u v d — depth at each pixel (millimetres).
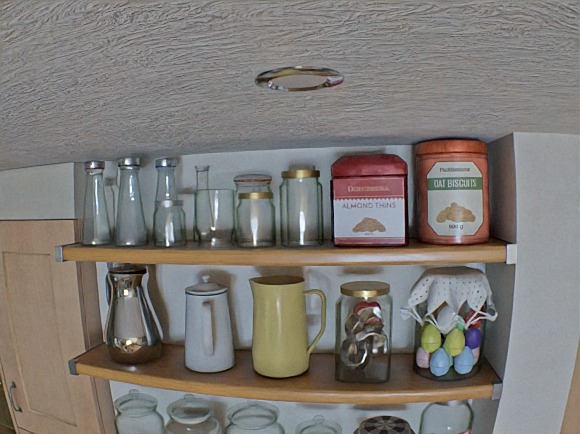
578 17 200
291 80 401
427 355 829
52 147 765
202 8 235
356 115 594
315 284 1003
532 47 270
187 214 1062
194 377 865
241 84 418
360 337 817
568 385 680
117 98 441
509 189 743
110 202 1108
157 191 1077
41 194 1061
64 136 653
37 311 1087
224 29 271
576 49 254
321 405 1010
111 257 867
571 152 671
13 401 1100
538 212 693
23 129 552
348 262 767
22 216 1080
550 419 688
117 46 285
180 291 1075
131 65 333
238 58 336
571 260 679
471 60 324
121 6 219
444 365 779
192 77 384
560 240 684
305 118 615
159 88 415
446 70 360
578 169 669
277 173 1012
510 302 726
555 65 302
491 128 674
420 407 958
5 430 1542
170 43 291
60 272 1052
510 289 731
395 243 780
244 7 237
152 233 1085
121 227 1104
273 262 796
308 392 792
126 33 262
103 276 1122
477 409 869
